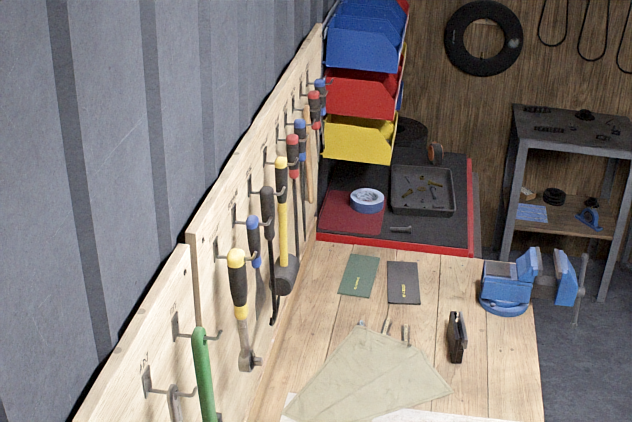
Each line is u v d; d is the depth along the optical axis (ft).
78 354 2.735
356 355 6.601
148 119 3.209
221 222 4.155
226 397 4.710
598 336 11.423
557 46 11.635
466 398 6.135
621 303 12.185
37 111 2.252
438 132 12.778
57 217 2.469
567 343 11.283
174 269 3.417
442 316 7.115
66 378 2.645
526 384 6.277
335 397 6.122
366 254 8.038
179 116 3.628
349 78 8.150
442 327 6.968
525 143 11.077
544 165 12.690
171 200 3.492
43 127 2.303
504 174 12.722
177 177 3.704
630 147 10.827
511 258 13.381
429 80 12.352
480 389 6.230
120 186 2.993
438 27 11.879
